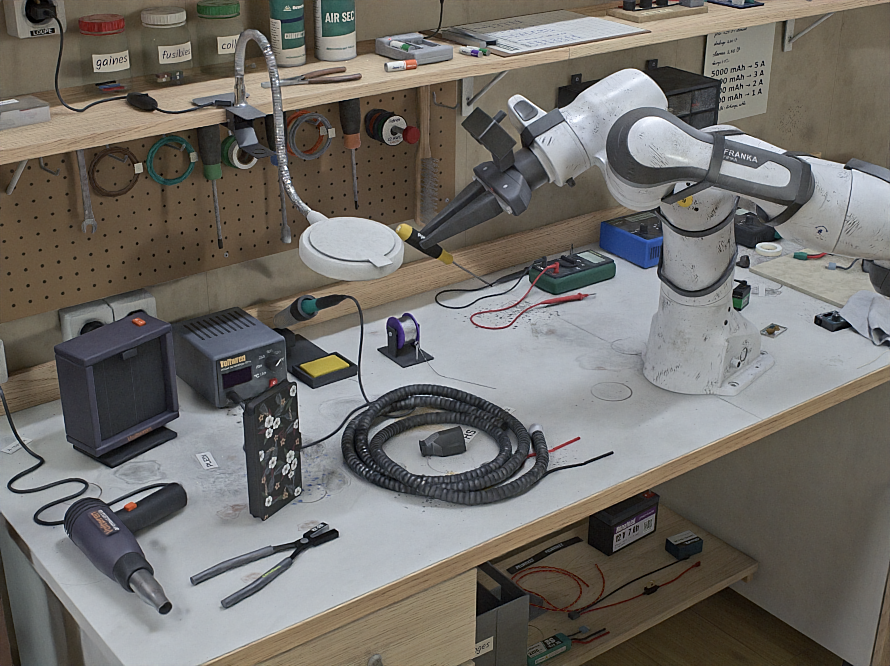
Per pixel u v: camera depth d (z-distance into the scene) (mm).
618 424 1909
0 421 1910
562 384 2024
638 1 2409
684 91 2397
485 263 2418
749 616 2863
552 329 2209
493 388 2011
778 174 1586
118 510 1624
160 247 1979
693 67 2616
